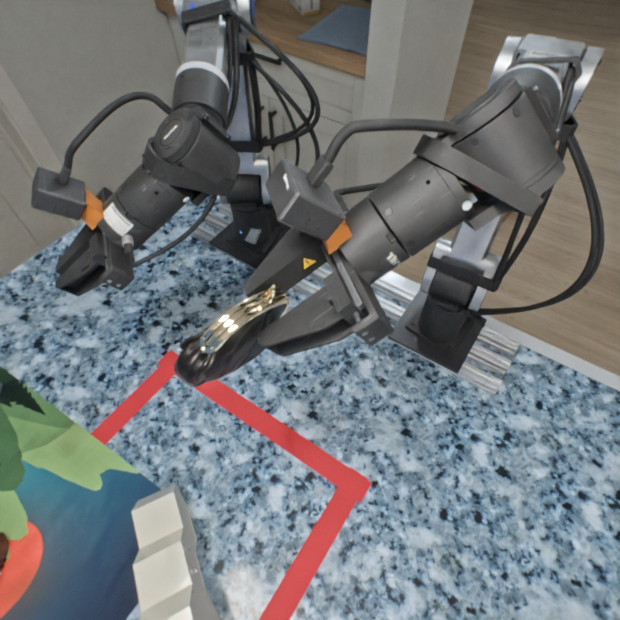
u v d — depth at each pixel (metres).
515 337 0.817
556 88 0.351
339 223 0.300
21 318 0.829
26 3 1.386
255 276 0.389
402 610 0.573
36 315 0.833
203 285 0.878
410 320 0.796
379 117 1.494
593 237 0.533
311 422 0.715
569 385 0.758
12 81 1.417
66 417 0.715
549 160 0.300
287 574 0.594
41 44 1.442
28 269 0.898
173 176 0.458
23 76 1.434
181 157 0.446
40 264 0.906
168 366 0.772
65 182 0.456
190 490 0.654
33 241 1.804
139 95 0.461
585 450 0.695
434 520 0.634
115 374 0.763
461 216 0.319
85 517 0.631
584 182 0.516
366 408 0.730
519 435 0.707
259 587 0.586
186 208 1.008
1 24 1.358
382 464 0.678
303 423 0.714
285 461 0.679
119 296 0.861
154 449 0.689
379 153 1.591
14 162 1.610
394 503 0.646
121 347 0.794
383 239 0.320
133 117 1.810
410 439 0.701
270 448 0.690
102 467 0.670
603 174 2.535
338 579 0.591
